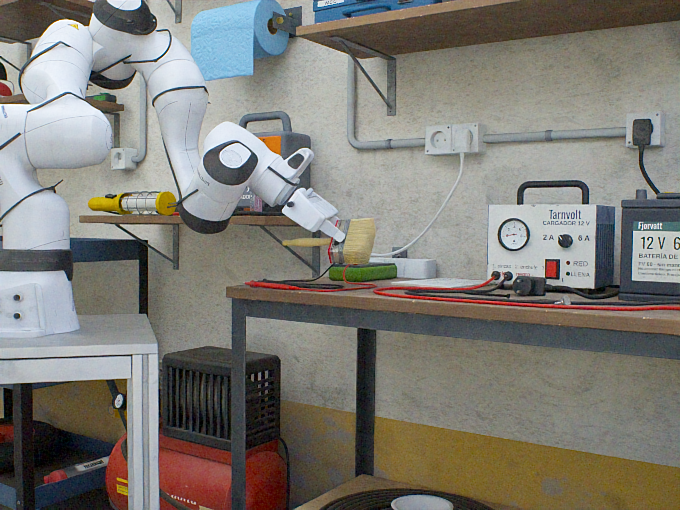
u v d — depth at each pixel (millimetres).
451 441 1762
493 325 1164
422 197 1785
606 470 1562
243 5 1882
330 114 1923
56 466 2287
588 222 1342
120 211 1943
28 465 1921
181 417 1902
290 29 1932
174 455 1856
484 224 1700
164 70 1422
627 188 1522
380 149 1844
